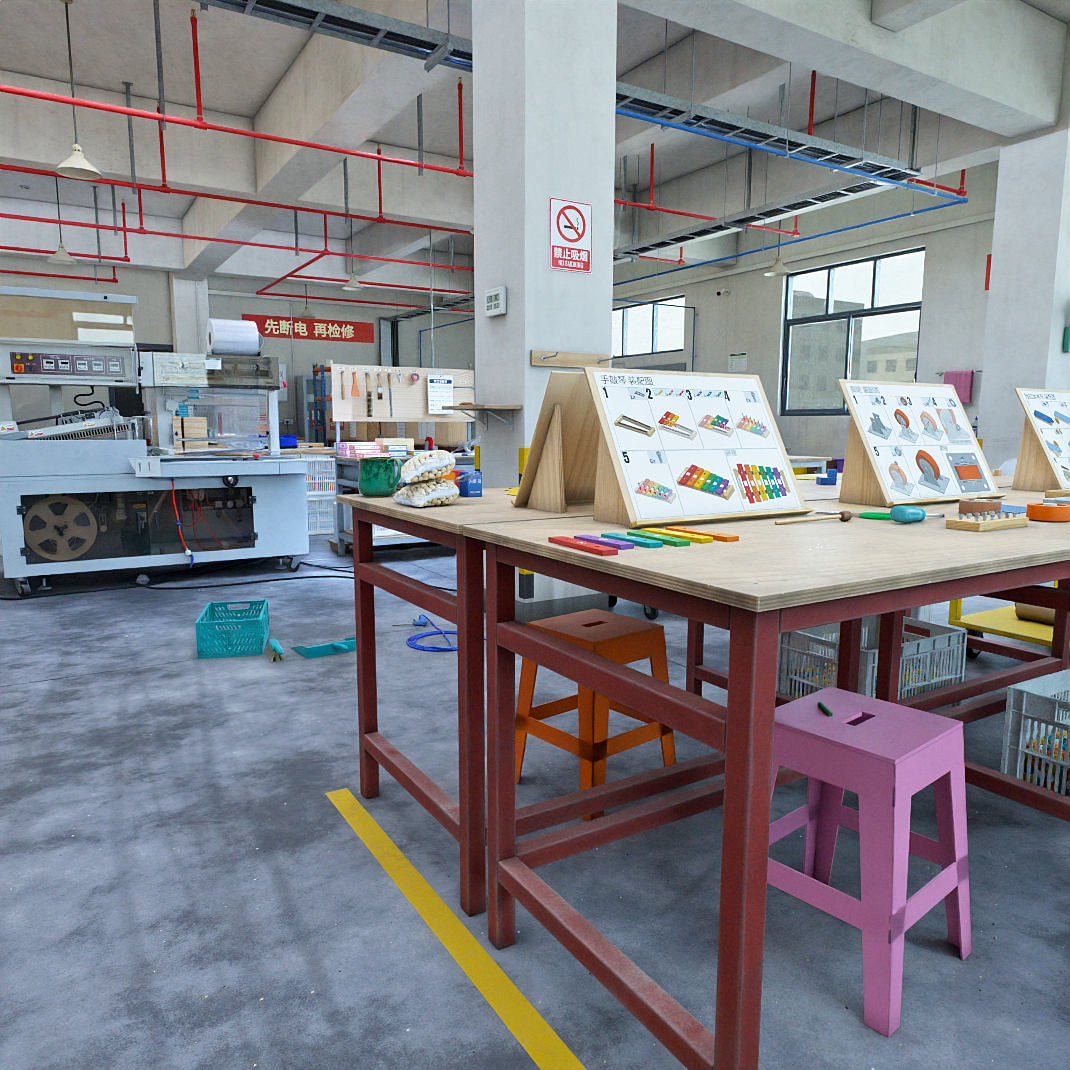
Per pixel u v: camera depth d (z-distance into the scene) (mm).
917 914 1351
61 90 6915
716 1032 1000
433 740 2511
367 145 8339
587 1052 1264
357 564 2033
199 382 10946
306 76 6255
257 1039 1289
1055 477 2157
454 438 7949
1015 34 5563
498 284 3853
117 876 1752
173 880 1737
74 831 1945
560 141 3657
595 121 3741
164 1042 1282
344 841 1901
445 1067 1234
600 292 3872
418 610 4265
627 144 6880
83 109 7015
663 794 2148
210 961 1476
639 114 4518
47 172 6687
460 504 1813
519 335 3722
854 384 1859
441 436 8030
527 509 1710
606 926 1582
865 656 2474
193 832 1941
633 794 1802
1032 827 1976
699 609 971
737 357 11319
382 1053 1261
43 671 3199
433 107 7469
